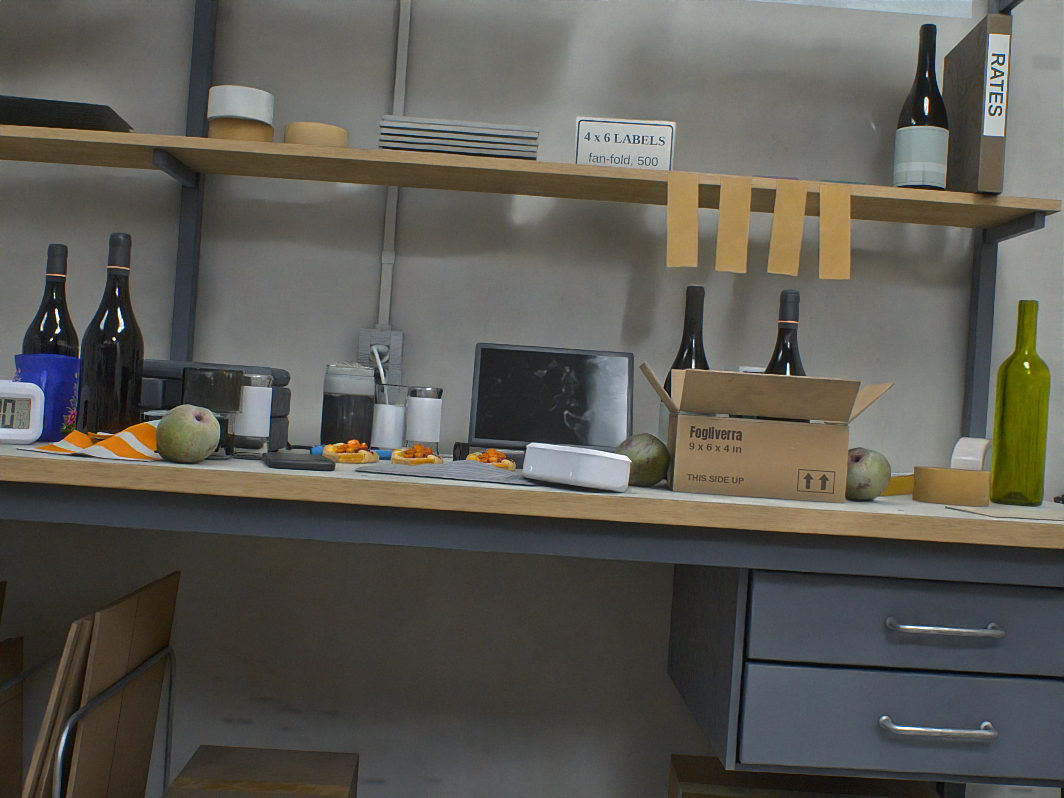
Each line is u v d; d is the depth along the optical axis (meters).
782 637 1.500
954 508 1.567
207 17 2.102
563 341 2.166
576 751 2.164
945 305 2.182
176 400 1.743
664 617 2.168
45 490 1.446
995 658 1.506
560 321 2.166
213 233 2.152
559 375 1.999
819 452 1.554
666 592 2.169
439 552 2.160
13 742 2.020
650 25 2.171
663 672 2.168
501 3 2.165
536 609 2.163
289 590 2.153
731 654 1.529
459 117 2.163
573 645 2.165
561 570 2.165
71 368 1.736
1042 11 2.188
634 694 2.167
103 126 1.940
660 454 1.604
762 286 2.174
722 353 2.172
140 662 1.845
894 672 1.506
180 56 2.152
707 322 2.172
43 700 2.143
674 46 2.172
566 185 1.989
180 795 1.732
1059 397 2.186
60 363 1.720
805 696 1.501
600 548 1.461
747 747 1.499
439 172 1.949
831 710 1.501
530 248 2.165
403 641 2.158
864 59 2.180
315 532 1.454
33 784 1.575
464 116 2.163
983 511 1.549
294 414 2.155
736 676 1.517
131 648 1.782
